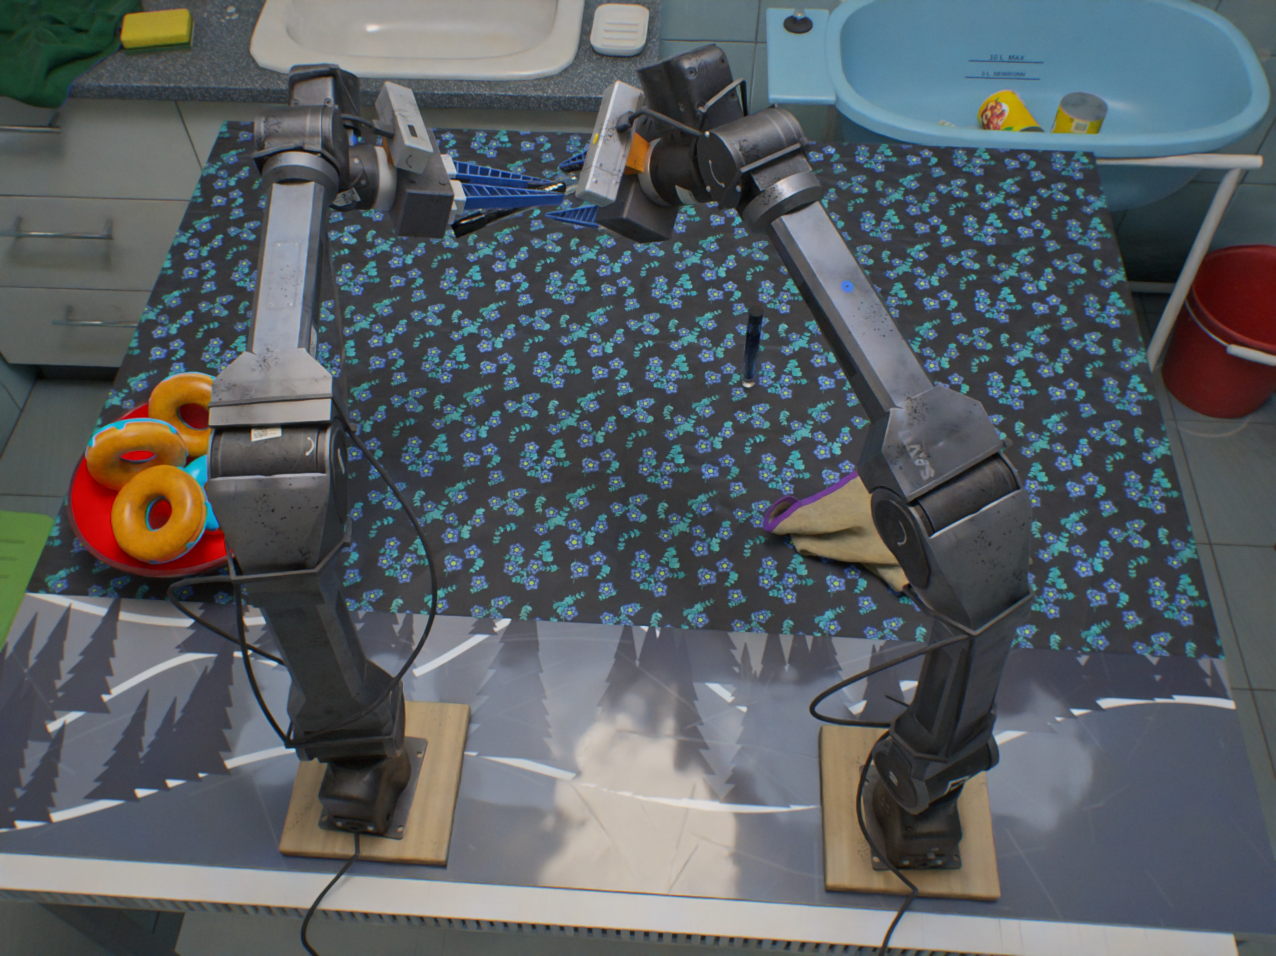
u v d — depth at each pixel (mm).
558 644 1175
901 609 1193
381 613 1198
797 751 1106
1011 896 1026
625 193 913
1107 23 1979
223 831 1068
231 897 1037
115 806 1083
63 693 1151
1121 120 2043
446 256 1501
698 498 1276
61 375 2506
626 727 1123
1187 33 1935
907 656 782
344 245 1515
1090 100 1922
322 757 975
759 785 1087
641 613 1194
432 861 1040
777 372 1380
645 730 1120
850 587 1209
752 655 1166
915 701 890
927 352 1396
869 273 1475
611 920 1021
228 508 773
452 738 1103
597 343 1410
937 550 738
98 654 1175
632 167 894
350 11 2013
